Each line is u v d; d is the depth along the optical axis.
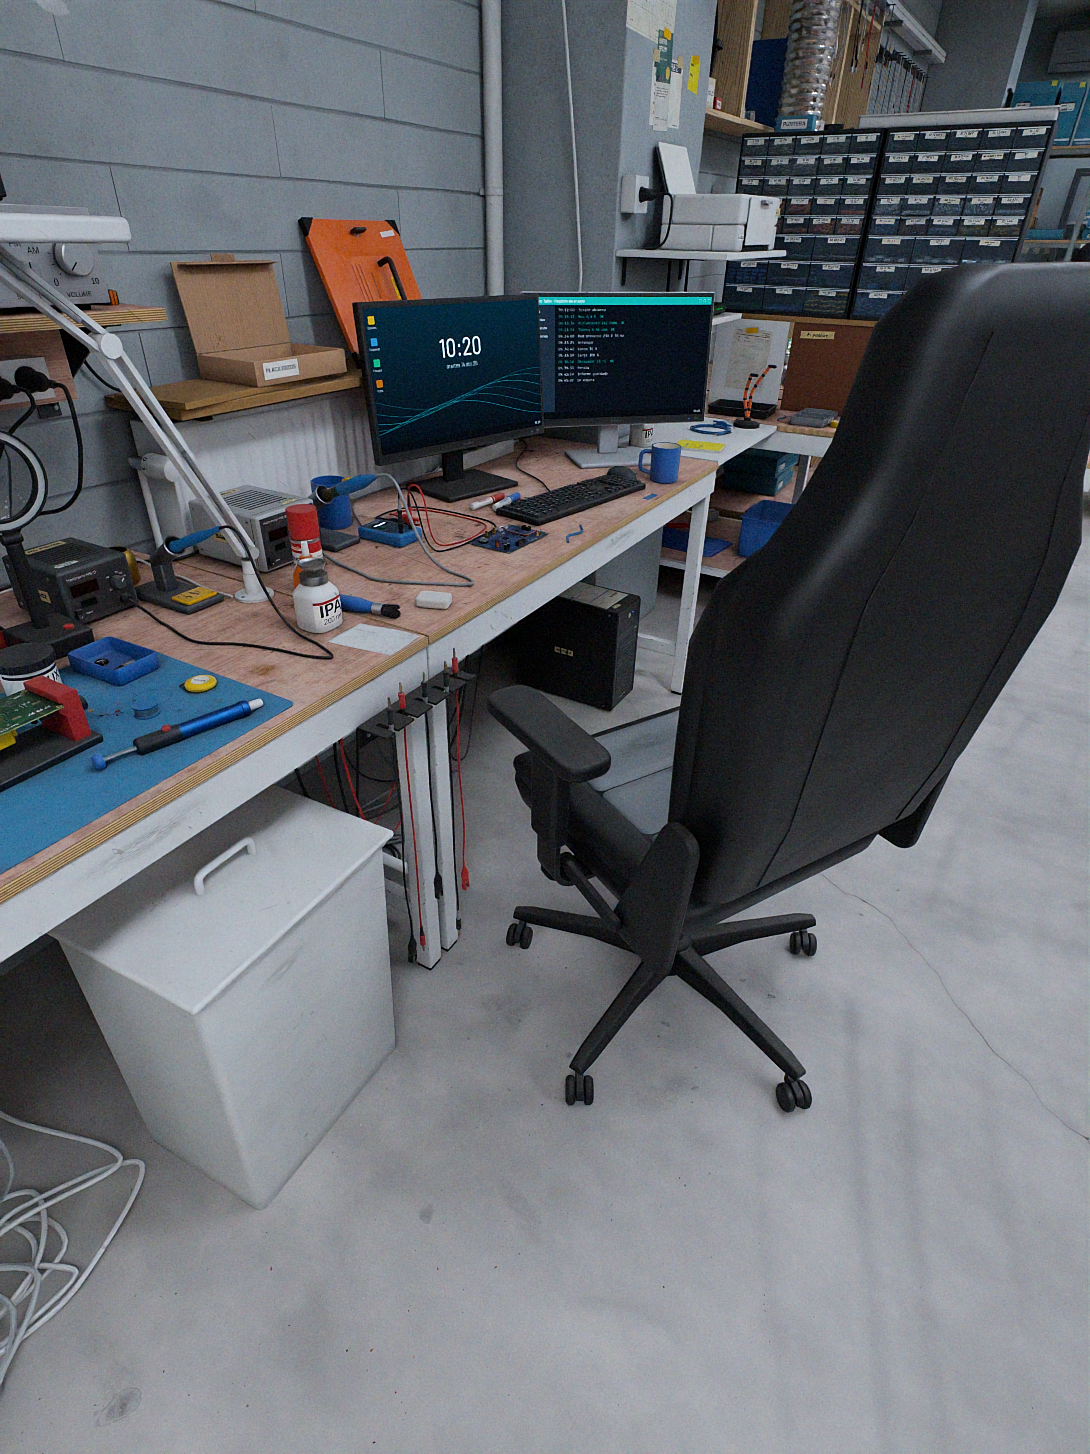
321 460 1.900
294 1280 1.226
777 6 3.537
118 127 1.438
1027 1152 1.421
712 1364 1.148
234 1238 1.275
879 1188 1.360
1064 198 8.018
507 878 1.980
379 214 2.001
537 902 1.912
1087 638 3.236
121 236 1.025
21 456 1.174
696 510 2.446
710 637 0.906
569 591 2.617
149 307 1.284
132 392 1.167
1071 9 7.276
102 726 1.084
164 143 1.513
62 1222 1.292
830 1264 1.260
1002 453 0.825
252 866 1.220
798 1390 1.126
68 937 1.095
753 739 0.896
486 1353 1.153
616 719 2.634
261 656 1.271
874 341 0.756
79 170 1.404
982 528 0.882
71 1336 1.165
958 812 2.245
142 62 1.445
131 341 1.559
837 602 0.809
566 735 1.182
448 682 1.342
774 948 1.805
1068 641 3.209
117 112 1.431
